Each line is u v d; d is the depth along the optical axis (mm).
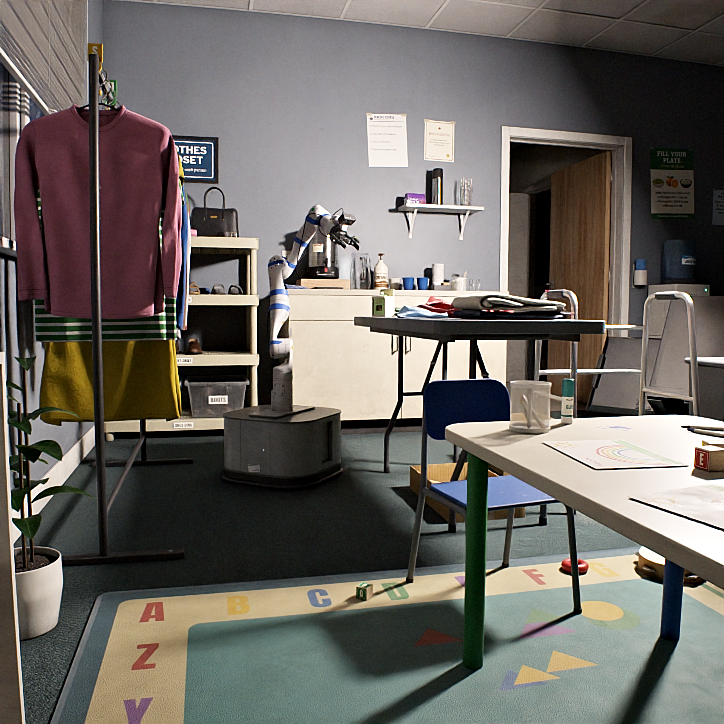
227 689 1322
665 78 5064
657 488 906
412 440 3972
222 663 1423
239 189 4408
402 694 1310
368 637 1547
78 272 2016
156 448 3694
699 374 2727
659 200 5126
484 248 4827
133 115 2003
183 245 2376
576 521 2433
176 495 2757
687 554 673
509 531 1948
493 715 1238
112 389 2234
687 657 1439
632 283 5121
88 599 1743
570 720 1218
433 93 4656
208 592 1789
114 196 2016
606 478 963
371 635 1556
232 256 4430
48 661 1423
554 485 942
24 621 1500
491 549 2147
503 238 4838
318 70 4465
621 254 5085
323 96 4486
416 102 4634
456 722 1217
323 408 3210
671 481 943
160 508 2572
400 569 1964
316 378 4011
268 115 4413
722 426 1401
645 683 1339
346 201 4575
